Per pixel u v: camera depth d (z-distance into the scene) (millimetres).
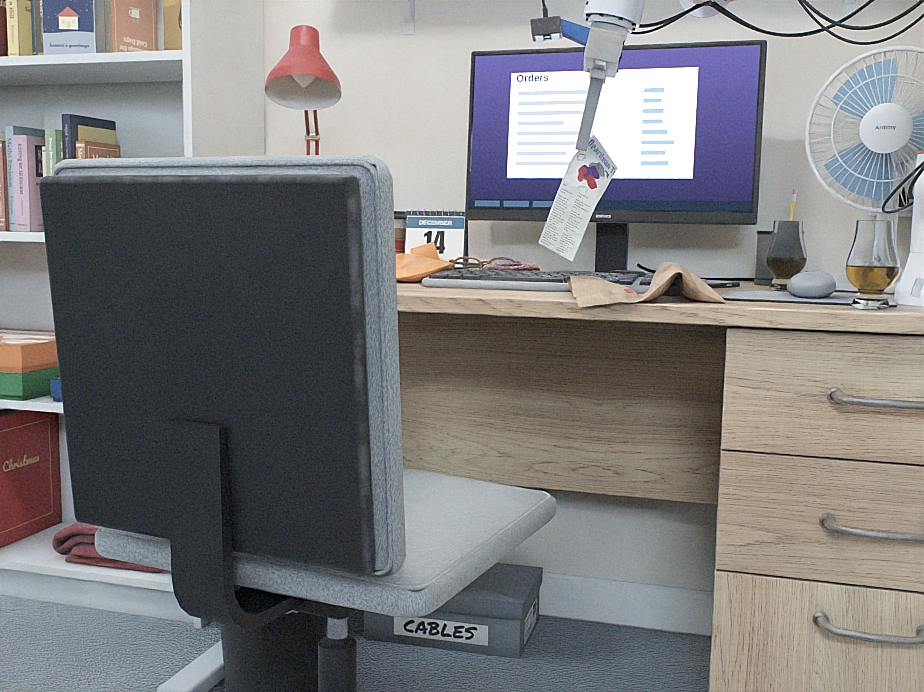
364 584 1052
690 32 1901
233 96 2032
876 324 1239
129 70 2040
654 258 1970
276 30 2143
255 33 2104
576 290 1390
